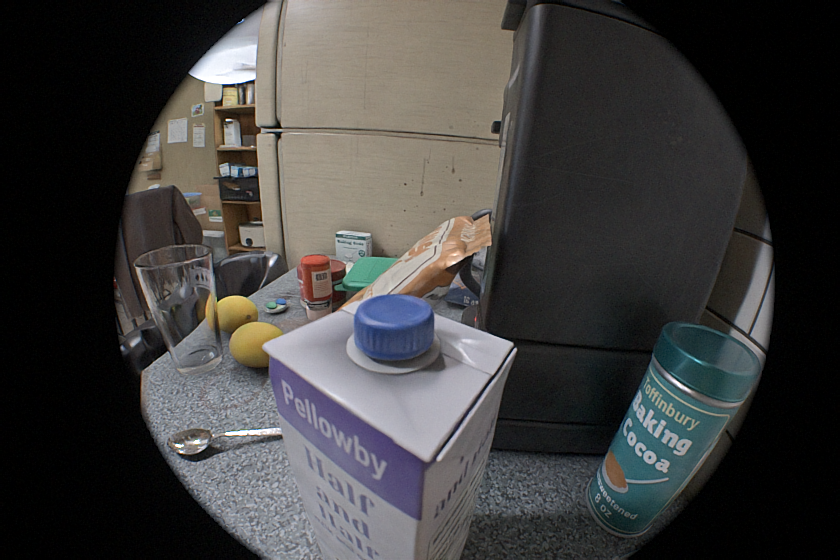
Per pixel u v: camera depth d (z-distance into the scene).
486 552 0.186
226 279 0.786
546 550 0.187
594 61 0.149
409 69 0.642
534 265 0.198
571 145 0.168
